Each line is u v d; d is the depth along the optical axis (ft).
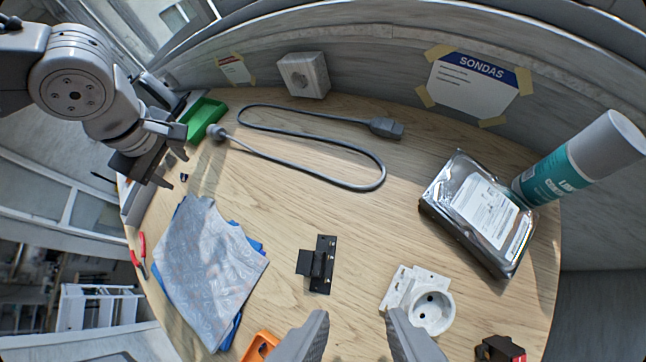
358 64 0.791
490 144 0.641
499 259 0.385
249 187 0.862
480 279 0.433
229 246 0.682
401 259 0.554
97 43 0.175
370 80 0.850
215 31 1.030
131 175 0.470
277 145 0.948
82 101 0.189
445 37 0.446
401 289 0.482
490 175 0.514
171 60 1.591
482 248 0.424
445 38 0.449
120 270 4.474
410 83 0.738
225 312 0.547
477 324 0.365
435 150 0.707
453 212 0.506
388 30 0.538
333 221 0.682
